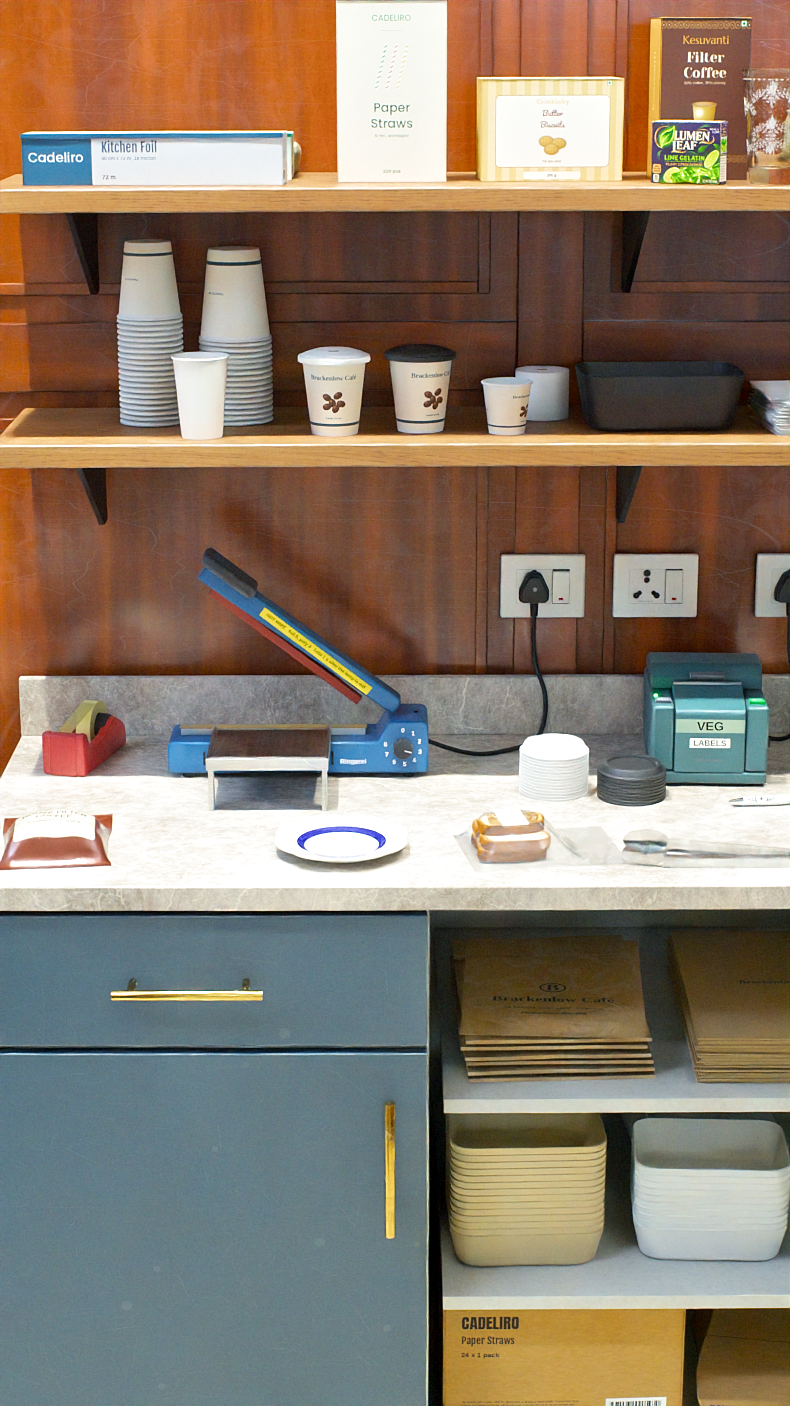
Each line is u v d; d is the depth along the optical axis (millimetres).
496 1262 2868
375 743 2977
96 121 2979
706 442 2803
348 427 2851
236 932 2636
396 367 2851
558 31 2937
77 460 2806
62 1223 2739
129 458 2805
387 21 2746
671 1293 2812
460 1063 2829
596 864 2682
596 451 2802
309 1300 2767
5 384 3063
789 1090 2753
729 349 3049
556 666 3169
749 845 2694
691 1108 2738
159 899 2623
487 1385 2909
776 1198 2843
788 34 2947
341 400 2834
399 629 3165
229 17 2943
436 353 2838
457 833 2786
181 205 2722
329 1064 2681
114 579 3147
